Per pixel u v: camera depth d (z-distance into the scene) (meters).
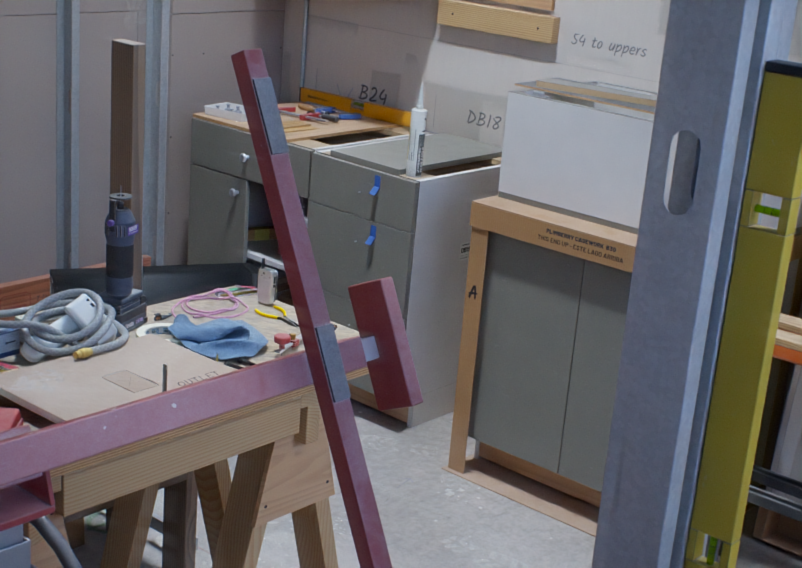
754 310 1.557
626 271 3.701
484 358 4.098
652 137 1.531
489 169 4.452
